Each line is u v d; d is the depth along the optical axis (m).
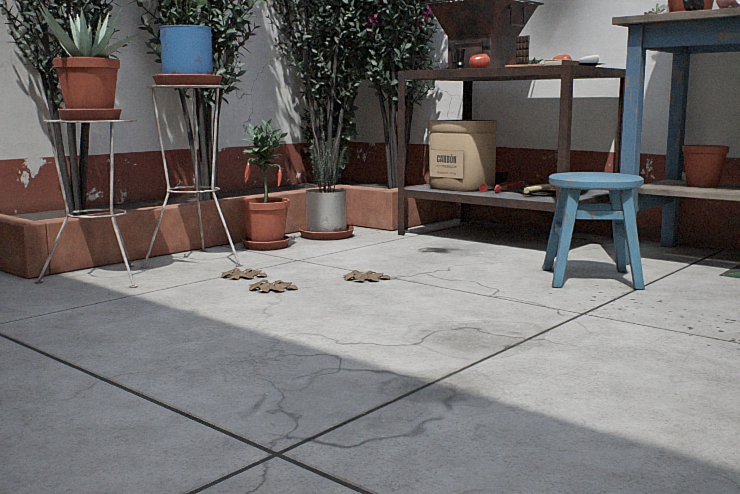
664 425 1.220
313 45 3.316
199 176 2.958
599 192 2.822
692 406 1.296
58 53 2.510
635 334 1.700
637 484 1.032
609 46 2.848
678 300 1.991
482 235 2.975
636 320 1.809
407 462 1.097
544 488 1.022
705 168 2.402
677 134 2.647
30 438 1.179
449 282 2.197
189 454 1.124
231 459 1.107
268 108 3.452
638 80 2.325
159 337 1.687
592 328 1.746
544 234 2.994
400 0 3.109
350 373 1.459
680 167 2.679
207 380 1.424
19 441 1.168
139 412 1.277
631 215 2.099
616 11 2.813
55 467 1.084
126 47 2.890
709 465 1.085
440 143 2.886
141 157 2.992
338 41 3.246
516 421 1.237
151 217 2.538
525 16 2.879
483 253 2.619
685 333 1.714
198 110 2.944
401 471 1.070
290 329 1.744
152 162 3.032
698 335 1.699
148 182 3.029
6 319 1.831
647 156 2.811
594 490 1.016
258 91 3.397
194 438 1.177
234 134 3.324
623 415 1.260
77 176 2.527
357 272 2.286
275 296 2.043
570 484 1.032
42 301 1.997
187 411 1.281
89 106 2.110
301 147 3.634
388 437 1.179
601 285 2.156
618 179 2.080
